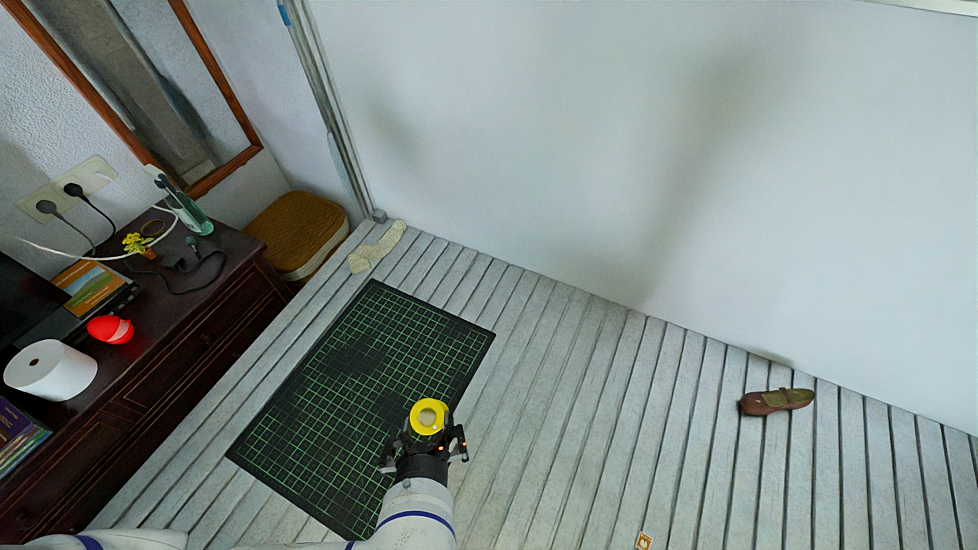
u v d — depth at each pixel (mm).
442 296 1233
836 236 756
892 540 852
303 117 1439
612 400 1037
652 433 987
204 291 1153
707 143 735
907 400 981
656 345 1124
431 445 602
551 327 1164
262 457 970
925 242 694
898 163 626
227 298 1227
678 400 1033
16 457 882
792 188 727
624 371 1082
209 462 967
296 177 1792
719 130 709
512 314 1192
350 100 1070
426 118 997
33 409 962
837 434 978
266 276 1344
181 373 1184
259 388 1073
